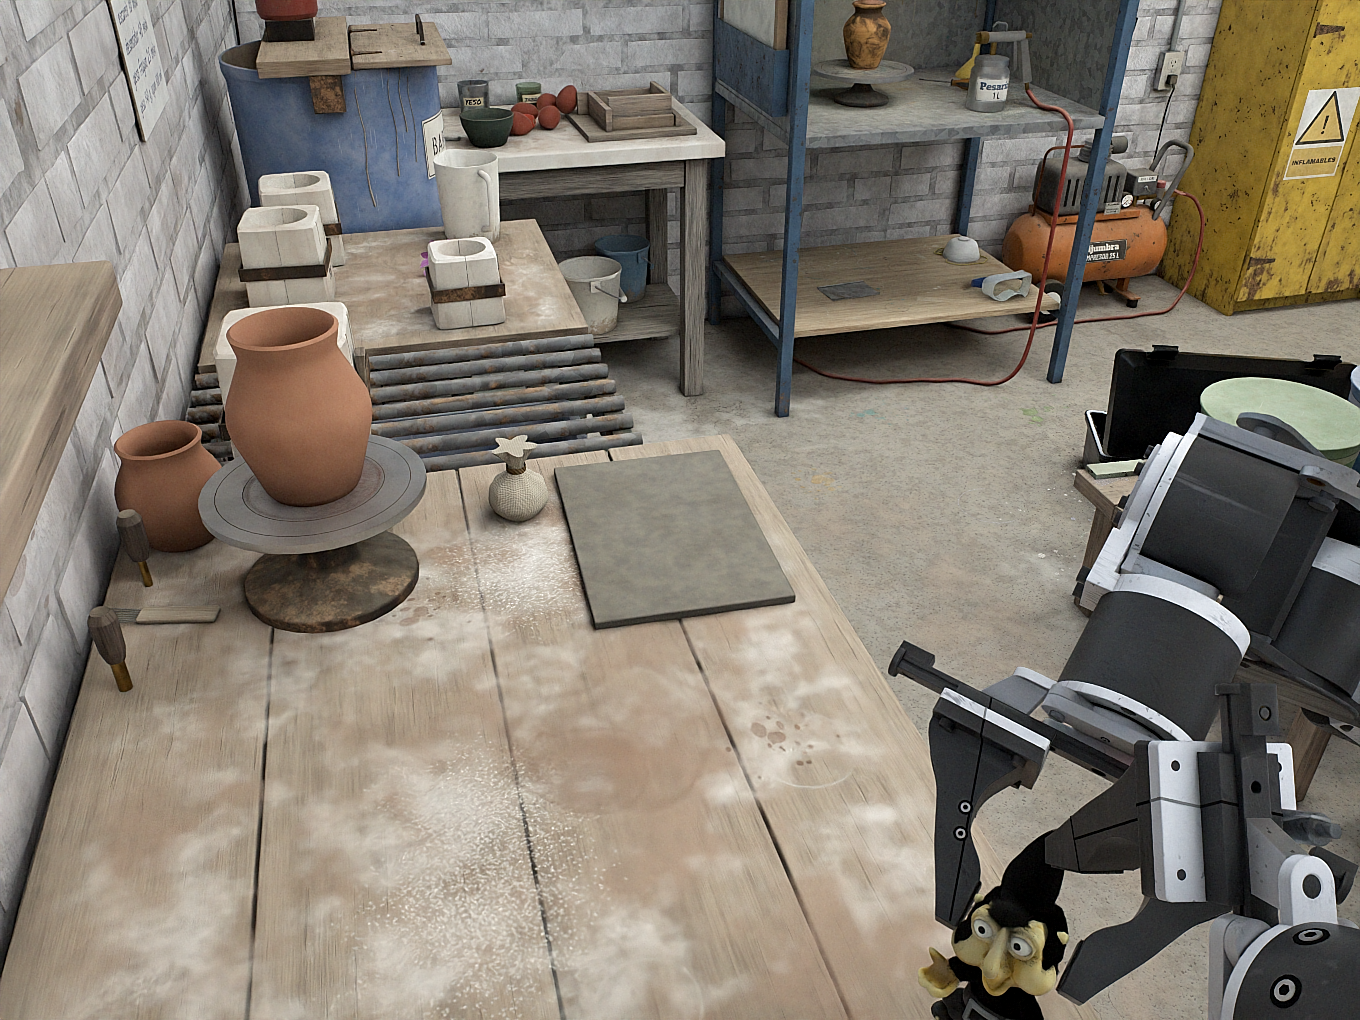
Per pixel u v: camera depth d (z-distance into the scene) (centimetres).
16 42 112.1
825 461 306.5
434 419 160.2
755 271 359.1
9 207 103.4
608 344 371.8
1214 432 45.8
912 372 354.1
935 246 379.3
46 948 77.2
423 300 197.8
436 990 74.5
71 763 91.9
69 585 104.5
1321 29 340.6
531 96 321.3
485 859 83.7
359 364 145.3
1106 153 310.0
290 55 214.7
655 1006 73.5
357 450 102.7
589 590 110.4
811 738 94.5
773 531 121.2
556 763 92.0
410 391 168.9
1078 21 312.6
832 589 256.9
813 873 82.7
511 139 298.8
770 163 364.7
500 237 226.2
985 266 363.3
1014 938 38.7
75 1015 72.9
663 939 77.9
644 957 76.7
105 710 97.3
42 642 96.0
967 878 41.1
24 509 37.7
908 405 334.8
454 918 79.3
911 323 327.3
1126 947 39.0
